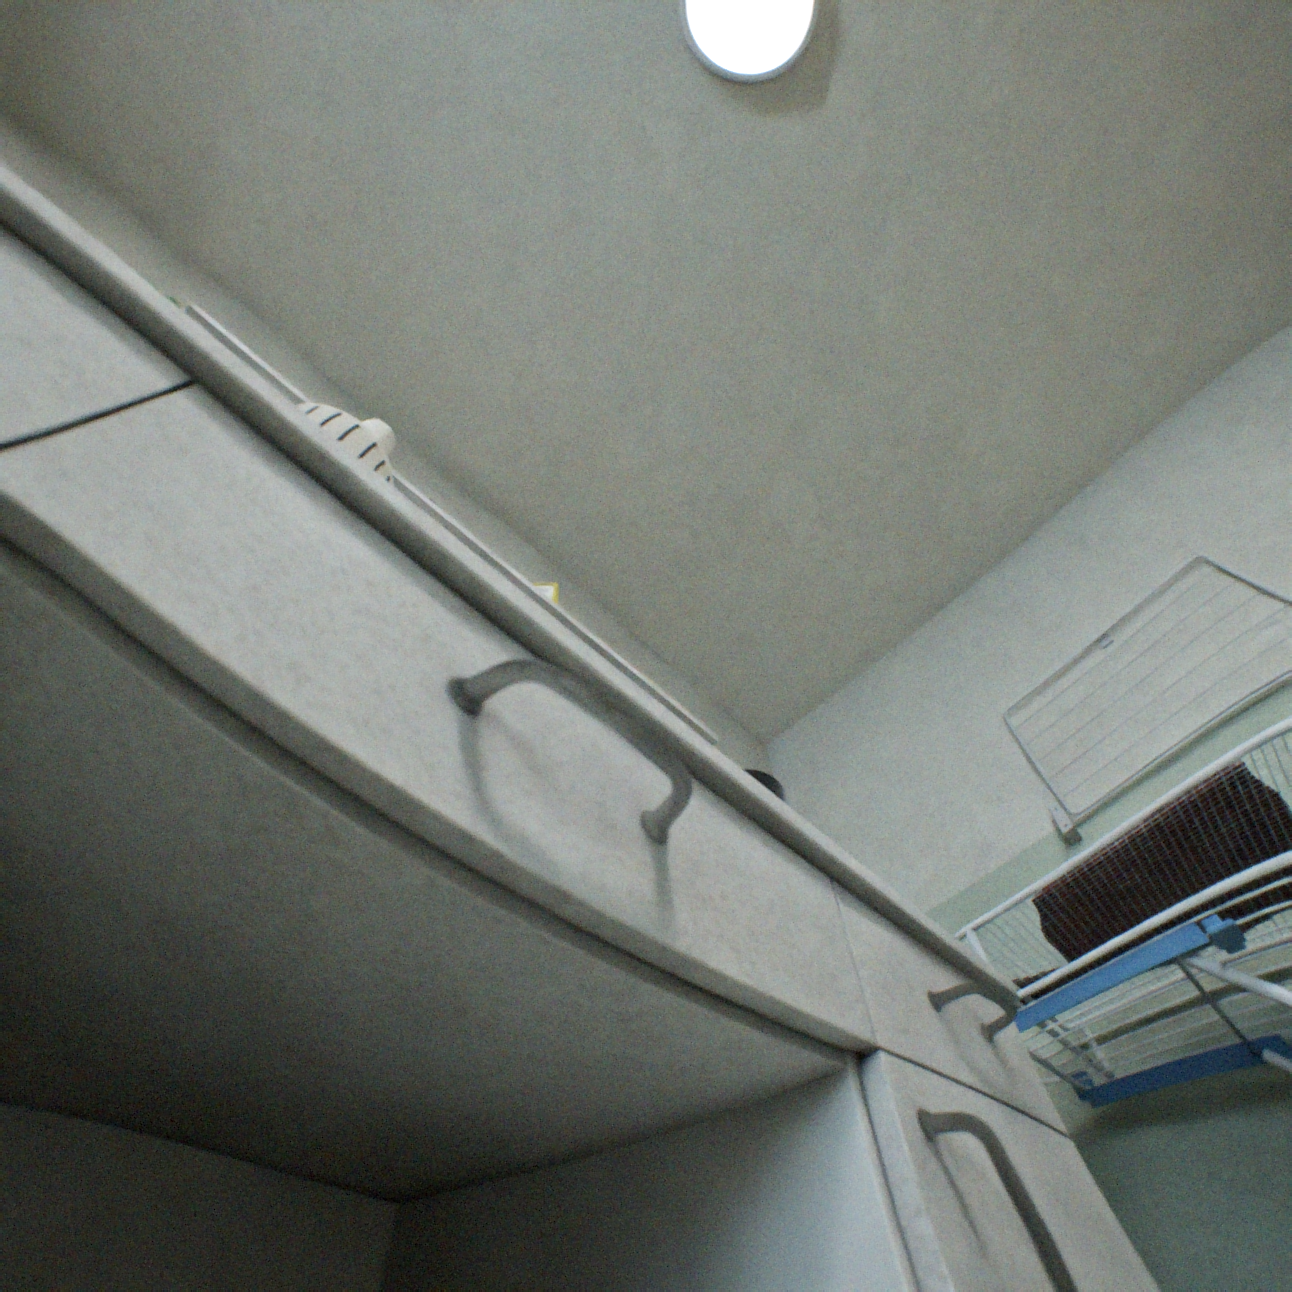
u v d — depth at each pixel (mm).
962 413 1833
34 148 1339
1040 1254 267
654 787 386
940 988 517
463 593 369
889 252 1597
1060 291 1619
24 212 254
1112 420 1816
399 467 1745
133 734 216
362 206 1526
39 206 259
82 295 264
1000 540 2051
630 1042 330
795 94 1389
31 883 270
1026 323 1676
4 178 254
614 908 286
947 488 1961
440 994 303
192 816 238
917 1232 280
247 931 281
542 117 1425
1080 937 877
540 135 1450
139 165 1433
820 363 1773
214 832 243
